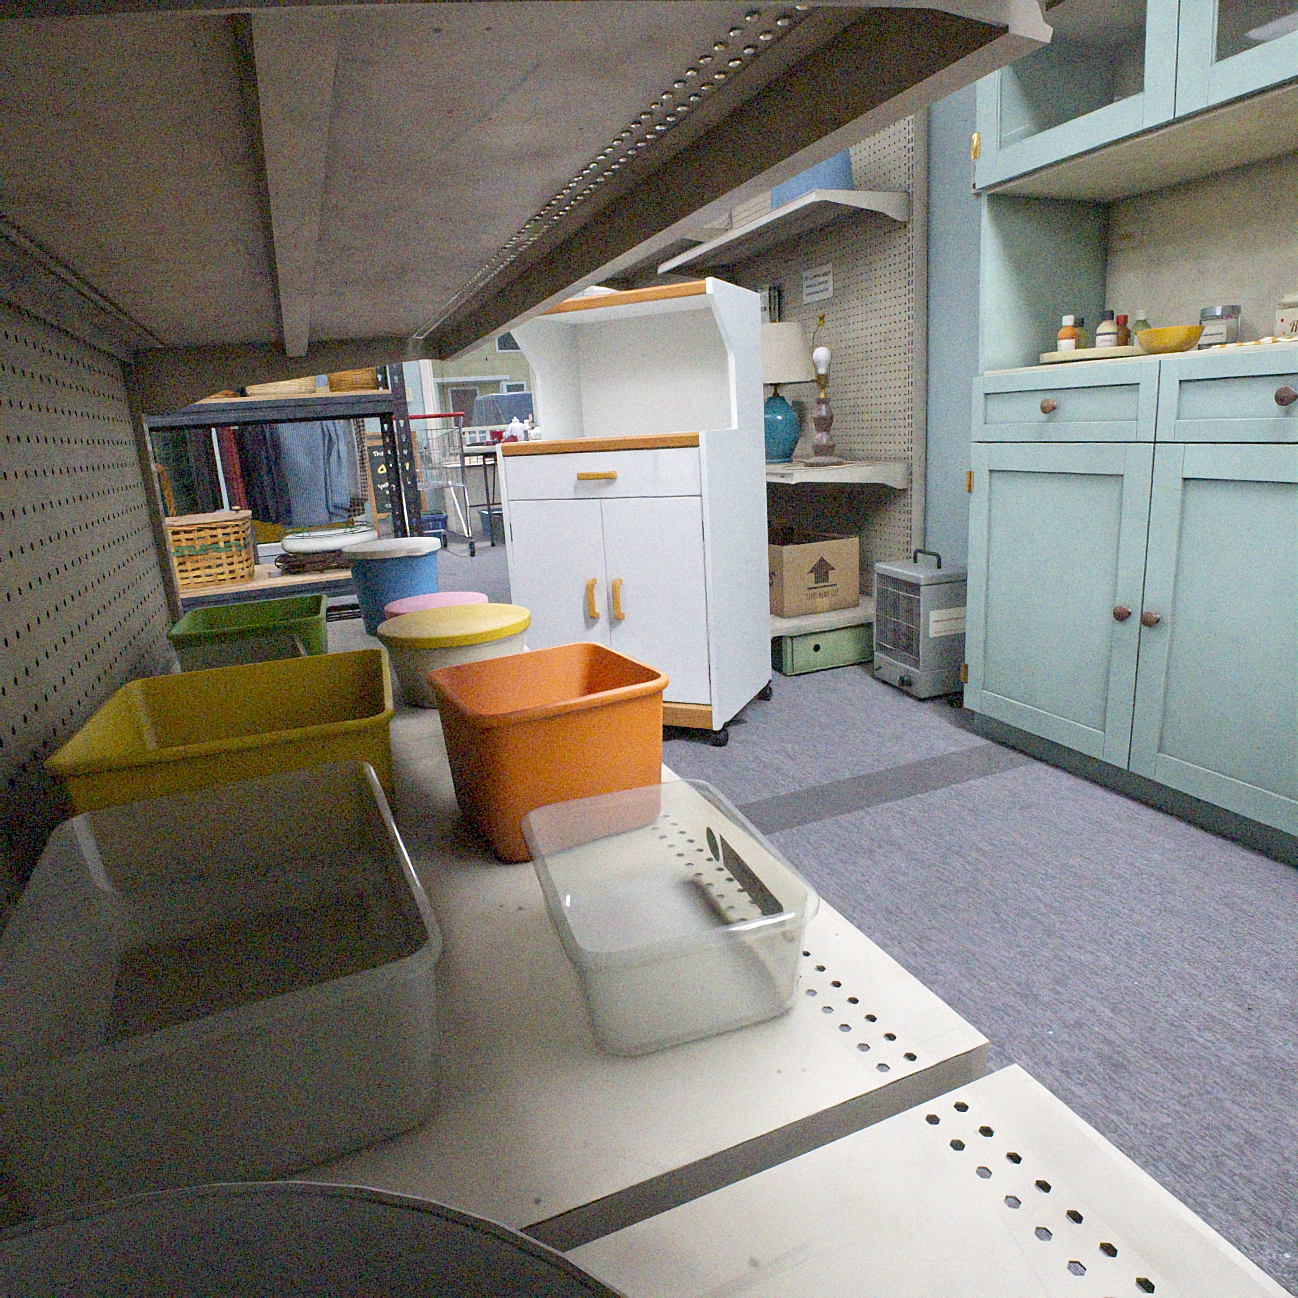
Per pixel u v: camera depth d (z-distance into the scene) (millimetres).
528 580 2306
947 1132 289
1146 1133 948
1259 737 1467
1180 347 1598
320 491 3852
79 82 302
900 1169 276
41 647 590
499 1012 366
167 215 484
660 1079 323
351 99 339
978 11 235
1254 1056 1046
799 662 2752
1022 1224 253
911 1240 251
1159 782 1662
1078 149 1606
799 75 335
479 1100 317
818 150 342
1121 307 2010
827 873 1557
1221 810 1587
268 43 248
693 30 301
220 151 388
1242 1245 806
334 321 958
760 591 2421
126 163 392
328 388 2465
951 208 2492
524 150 421
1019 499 1899
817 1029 344
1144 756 1686
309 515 3893
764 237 3014
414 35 290
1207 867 1483
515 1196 275
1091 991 1192
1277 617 1408
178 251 573
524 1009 367
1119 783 1798
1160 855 1535
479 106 360
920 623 2367
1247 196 1698
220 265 627
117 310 777
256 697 648
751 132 374
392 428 2708
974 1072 331
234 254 596
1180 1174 892
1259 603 1433
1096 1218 253
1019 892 1452
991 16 237
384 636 773
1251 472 1404
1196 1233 245
